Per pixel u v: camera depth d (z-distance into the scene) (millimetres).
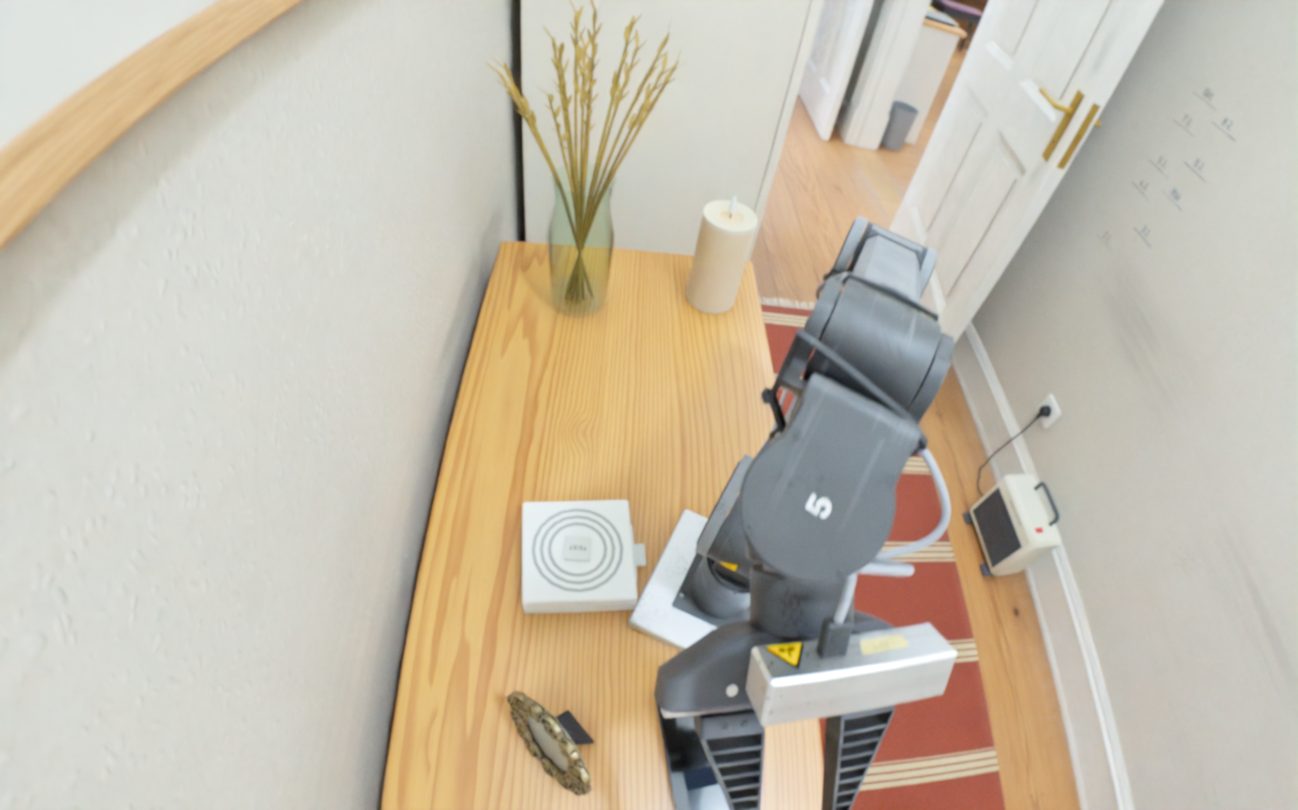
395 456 554
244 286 271
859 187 2843
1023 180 1395
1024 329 1697
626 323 806
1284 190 777
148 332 201
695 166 1030
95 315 169
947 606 1497
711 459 687
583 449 677
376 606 508
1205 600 956
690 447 694
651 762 483
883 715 288
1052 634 1428
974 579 1560
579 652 539
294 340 335
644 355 774
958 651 1418
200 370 241
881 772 1220
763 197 1082
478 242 843
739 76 881
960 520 1680
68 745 148
